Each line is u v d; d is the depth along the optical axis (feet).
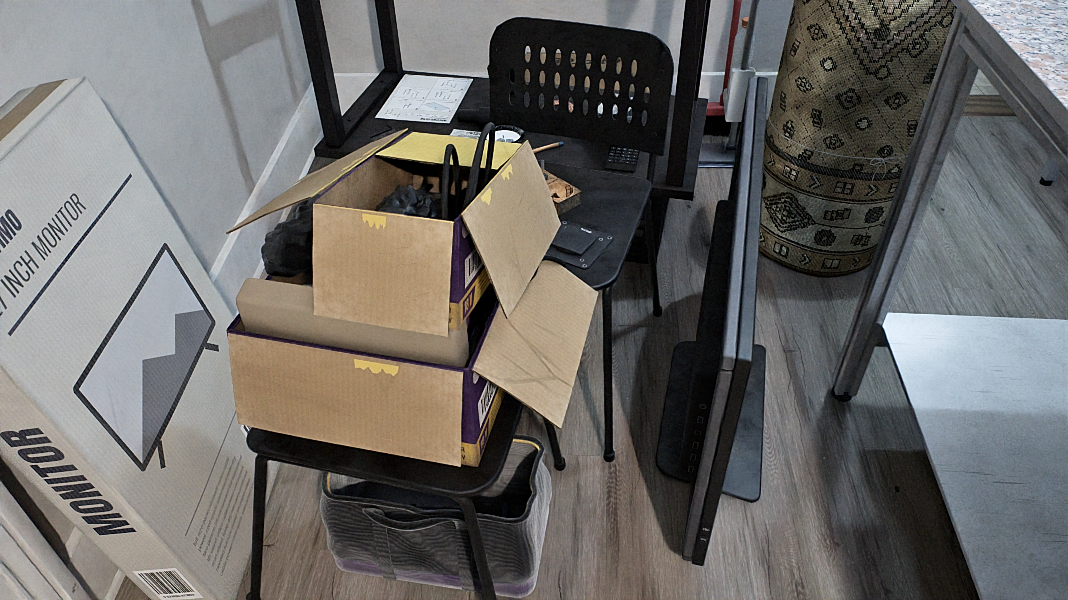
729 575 4.826
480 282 3.282
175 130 5.715
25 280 3.424
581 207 5.255
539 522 4.678
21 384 3.327
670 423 5.690
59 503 3.890
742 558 4.911
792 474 5.383
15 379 3.301
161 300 4.353
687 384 5.975
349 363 3.335
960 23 4.034
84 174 3.880
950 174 8.200
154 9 5.398
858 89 5.880
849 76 5.845
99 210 3.952
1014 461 4.492
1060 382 4.943
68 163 3.782
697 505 4.246
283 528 5.128
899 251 4.969
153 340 4.233
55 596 4.157
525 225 3.401
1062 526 4.167
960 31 4.031
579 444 5.610
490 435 3.807
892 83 5.804
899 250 4.970
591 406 5.877
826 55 5.852
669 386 5.962
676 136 6.001
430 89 7.653
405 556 4.597
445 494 3.579
